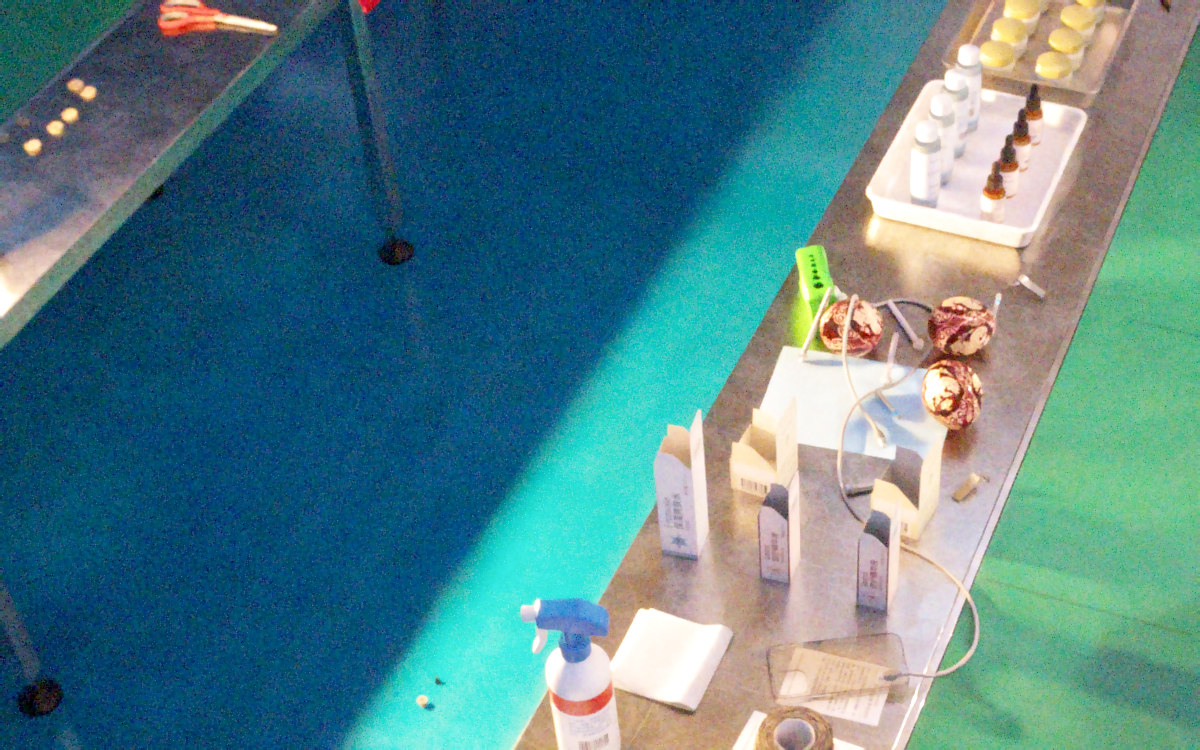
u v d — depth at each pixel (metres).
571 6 4.500
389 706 3.053
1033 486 2.321
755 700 2.097
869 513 2.293
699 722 2.076
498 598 3.213
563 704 1.949
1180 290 2.577
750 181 4.018
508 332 3.686
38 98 2.916
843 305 2.443
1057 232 2.668
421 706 3.047
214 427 3.505
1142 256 2.628
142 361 3.633
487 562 3.270
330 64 4.338
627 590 2.209
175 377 3.601
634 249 3.861
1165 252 2.634
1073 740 2.055
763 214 3.939
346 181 4.027
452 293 3.768
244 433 3.493
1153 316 2.540
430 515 3.347
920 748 2.048
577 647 1.914
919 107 2.819
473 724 3.028
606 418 3.517
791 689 2.107
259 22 3.045
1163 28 3.032
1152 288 2.580
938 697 2.096
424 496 3.380
